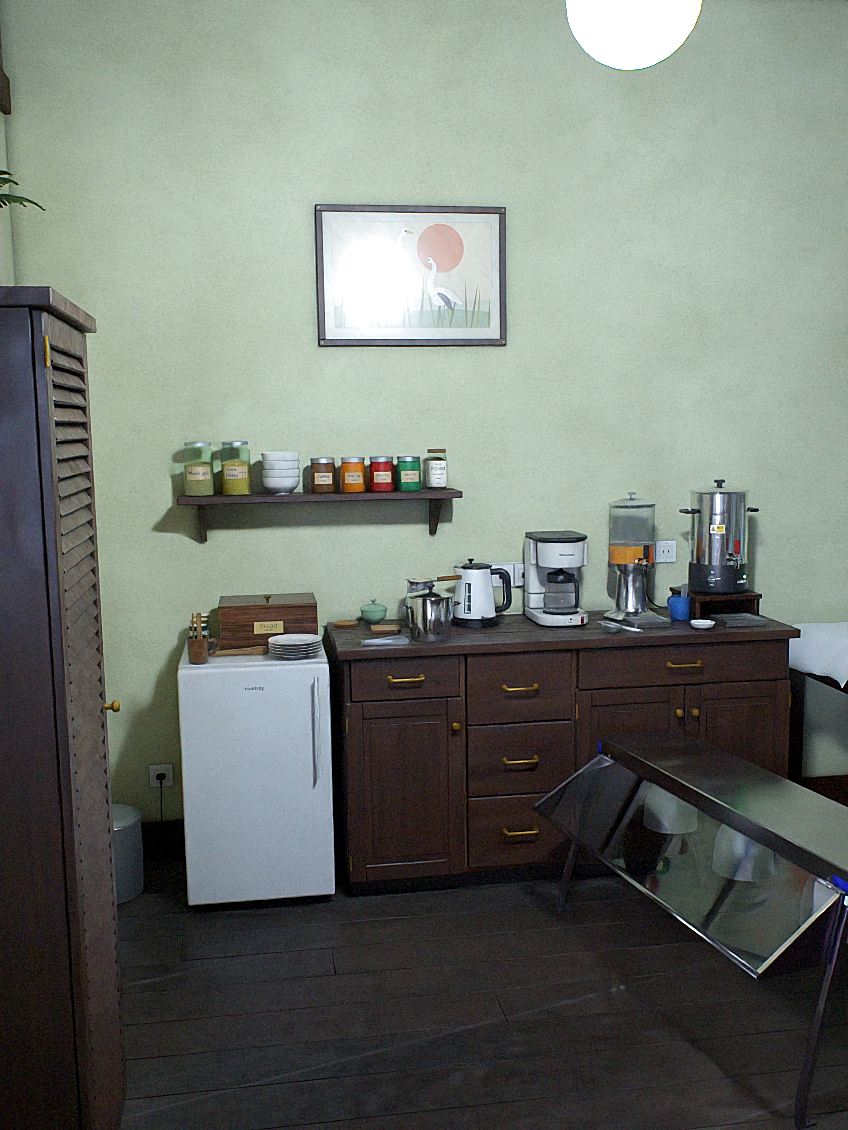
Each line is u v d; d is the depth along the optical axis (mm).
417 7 3937
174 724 4129
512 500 4220
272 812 3650
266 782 3634
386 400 4098
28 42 3756
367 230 3999
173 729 4131
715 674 3848
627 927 3539
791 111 4195
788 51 4164
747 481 4358
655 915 3620
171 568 4054
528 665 3738
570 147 4084
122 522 4006
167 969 3310
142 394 3960
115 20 3789
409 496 3945
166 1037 2941
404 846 3754
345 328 4031
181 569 4060
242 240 3946
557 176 4090
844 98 4221
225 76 3867
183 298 3940
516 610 4278
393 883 3828
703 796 3057
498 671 3724
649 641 3774
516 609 4278
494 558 4238
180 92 3851
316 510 4110
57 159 3817
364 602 4182
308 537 4118
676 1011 3031
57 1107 2050
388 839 3742
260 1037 2934
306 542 4119
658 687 3823
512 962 3321
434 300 4068
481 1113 2596
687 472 4314
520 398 4175
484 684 3722
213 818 3622
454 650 3671
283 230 3963
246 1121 2580
